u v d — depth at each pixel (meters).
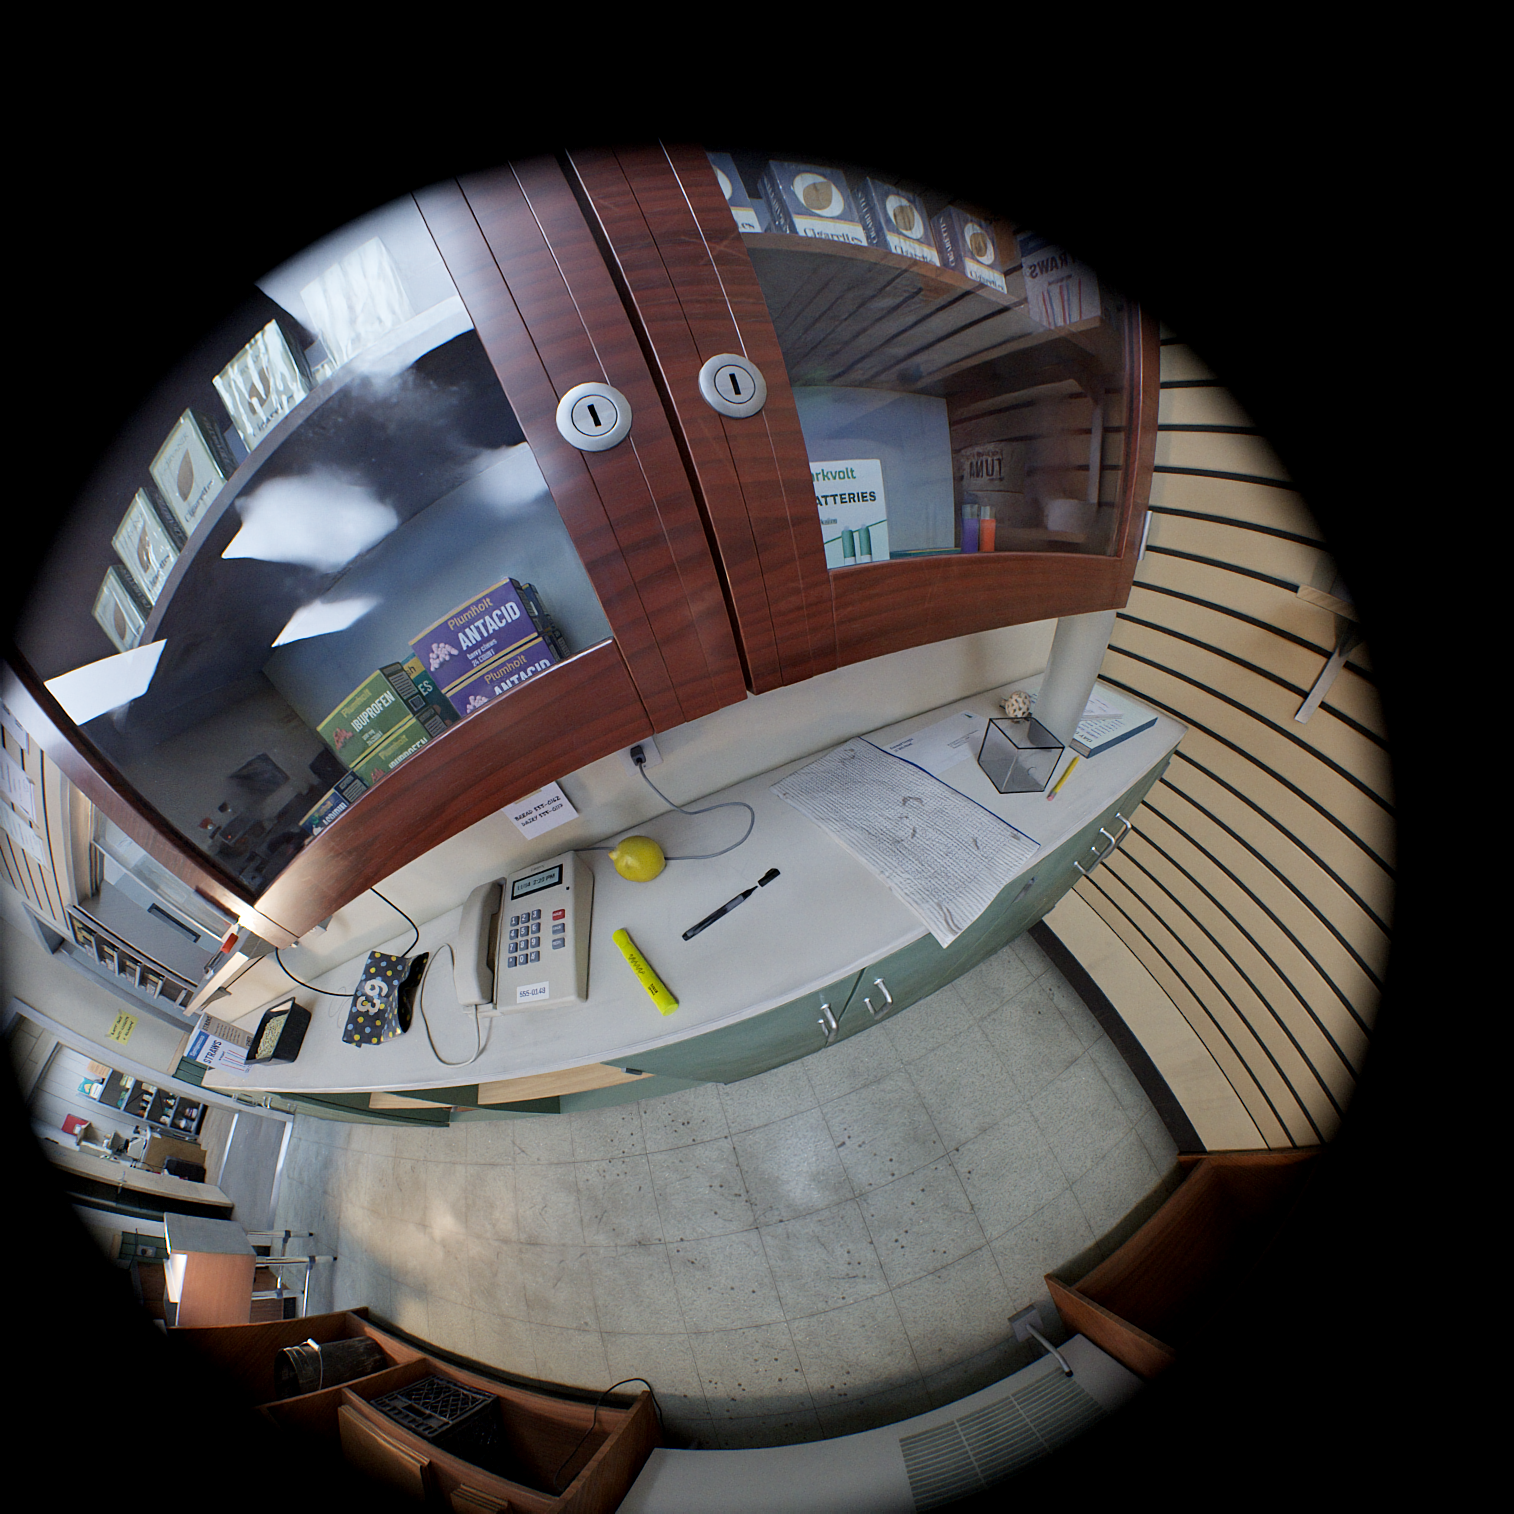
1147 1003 0.379
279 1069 0.381
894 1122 0.674
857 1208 0.546
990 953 0.712
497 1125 0.980
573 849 0.499
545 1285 0.522
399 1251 0.571
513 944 0.365
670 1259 0.563
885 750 0.452
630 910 0.404
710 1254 0.557
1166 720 0.250
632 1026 0.298
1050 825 0.267
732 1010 0.281
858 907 0.306
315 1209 0.653
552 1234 0.656
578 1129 0.923
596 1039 0.298
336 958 0.572
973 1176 0.477
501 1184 0.802
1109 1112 0.372
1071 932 0.652
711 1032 0.303
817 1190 0.618
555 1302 0.477
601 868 0.477
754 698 0.429
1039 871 0.305
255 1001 0.613
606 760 0.444
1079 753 0.304
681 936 0.355
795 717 0.464
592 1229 0.661
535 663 0.202
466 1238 0.642
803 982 0.277
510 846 0.501
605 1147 0.861
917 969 0.402
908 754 0.429
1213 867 0.215
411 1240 0.616
